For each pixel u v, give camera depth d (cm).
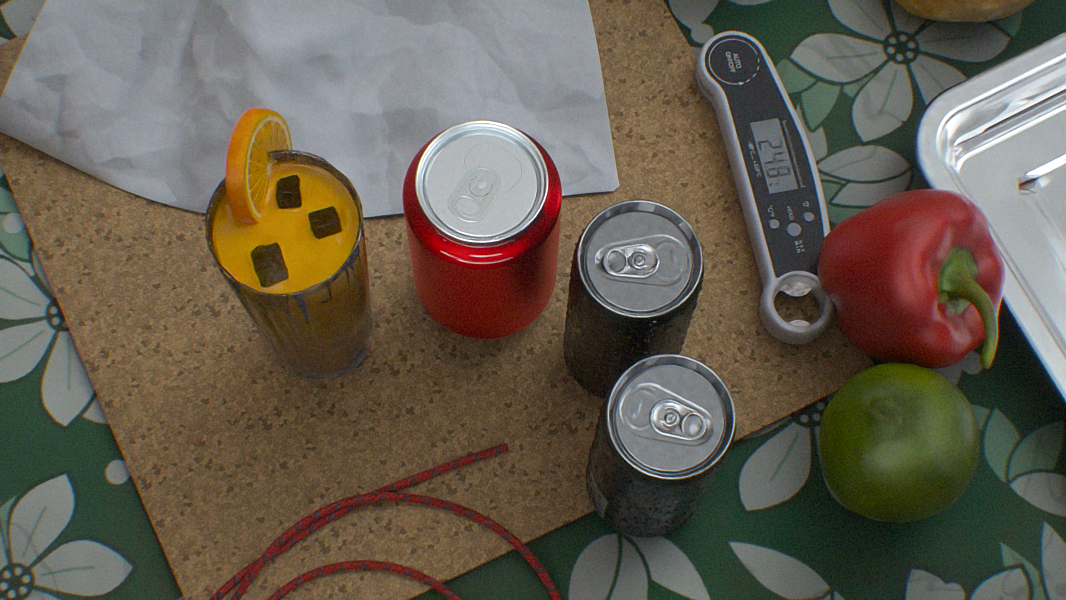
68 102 82.1
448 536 77.6
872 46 86.4
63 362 80.5
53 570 77.3
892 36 86.6
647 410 66.8
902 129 85.0
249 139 66.3
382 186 82.7
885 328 75.2
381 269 81.7
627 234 69.1
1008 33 86.8
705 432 66.7
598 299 67.8
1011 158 84.4
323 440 79.0
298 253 67.4
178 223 82.4
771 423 79.8
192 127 82.7
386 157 83.1
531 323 80.9
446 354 80.4
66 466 78.9
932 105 82.3
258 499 78.0
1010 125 84.6
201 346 80.4
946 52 86.4
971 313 76.5
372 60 85.1
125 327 80.6
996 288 77.2
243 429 79.1
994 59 86.3
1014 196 83.7
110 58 83.0
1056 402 80.4
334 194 68.3
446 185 70.4
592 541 78.1
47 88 82.0
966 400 74.8
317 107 83.4
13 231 82.6
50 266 81.6
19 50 85.3
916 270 73.5
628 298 68.3
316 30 83.0
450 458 78.8
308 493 78.2
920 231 73.8
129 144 83.0
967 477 73.9
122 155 82.8
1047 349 78.3
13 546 77.6
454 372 80.1
